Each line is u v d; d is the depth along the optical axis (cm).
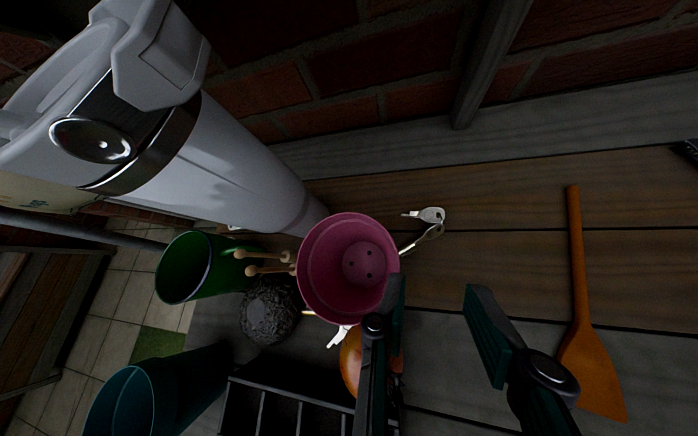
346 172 30.7
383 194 27.6
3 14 15.2
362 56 22.6
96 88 5.7
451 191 25.0
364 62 23.3
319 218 24.5
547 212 21.2
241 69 24.7
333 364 22.4
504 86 25.7
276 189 14.9
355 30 20.1
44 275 141.4
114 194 8.5
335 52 22.3
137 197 9.0
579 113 23.5
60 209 45.9
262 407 18.7
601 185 20.6
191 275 26.1
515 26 15.5
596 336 16.5
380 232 17.7
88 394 134.3
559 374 5.5
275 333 22.1
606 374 15.8
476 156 25.5
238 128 11.7
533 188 22.3
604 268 18.4
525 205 22.0
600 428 15.4
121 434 19.2
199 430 24.4
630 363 16.1
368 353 7.2
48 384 141.2
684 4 17.3
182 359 21.3
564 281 18.9
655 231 18.2
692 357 15.3
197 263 27.2
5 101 31.4
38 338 138.2
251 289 24.7
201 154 9.3
